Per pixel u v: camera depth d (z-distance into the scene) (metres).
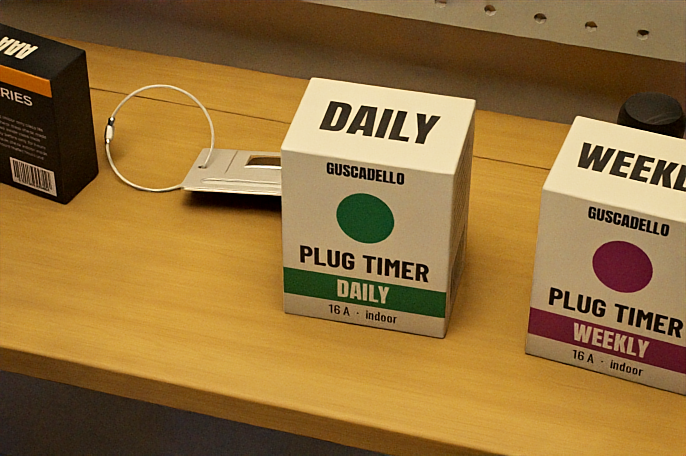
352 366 0.737
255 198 0.829
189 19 0.934
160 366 0.736
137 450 0.997
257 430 0.956
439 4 0.840
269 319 0.761
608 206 0.678
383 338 0.752
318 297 0.752
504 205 0.826
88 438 1.003
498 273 0.787
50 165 0.810
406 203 0.707
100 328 0.755
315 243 0.732
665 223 0.672
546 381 0.731
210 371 0.734
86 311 0.763
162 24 0.941
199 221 0.814
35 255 0.794
